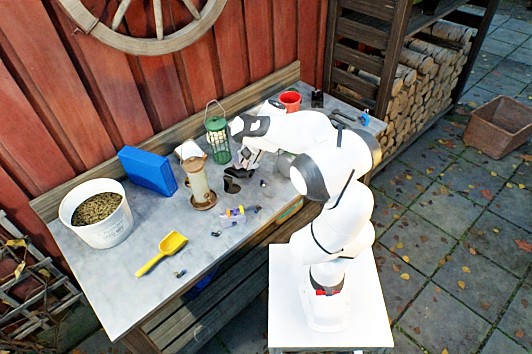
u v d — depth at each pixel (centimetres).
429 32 252.6
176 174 146.7
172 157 154.3
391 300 188.1
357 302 121.9
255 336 178.1
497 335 173.2
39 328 160.8
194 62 143.2
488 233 214.7
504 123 281.1
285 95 170.7
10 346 145.6
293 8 169.1
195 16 126.9
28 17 97.1
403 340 173.7
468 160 259.8
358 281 127.3
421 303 186.1
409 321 179.9
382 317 117.9
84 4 104.9
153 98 138.4
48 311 150.9
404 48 222.9
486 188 239.9
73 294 159.6
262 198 135.1
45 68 106.5
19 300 143.0
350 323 117.0
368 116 168.5
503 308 182.5
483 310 182.2
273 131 91.0
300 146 82.0
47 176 124.3
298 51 185.2
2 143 110.5
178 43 126.2
